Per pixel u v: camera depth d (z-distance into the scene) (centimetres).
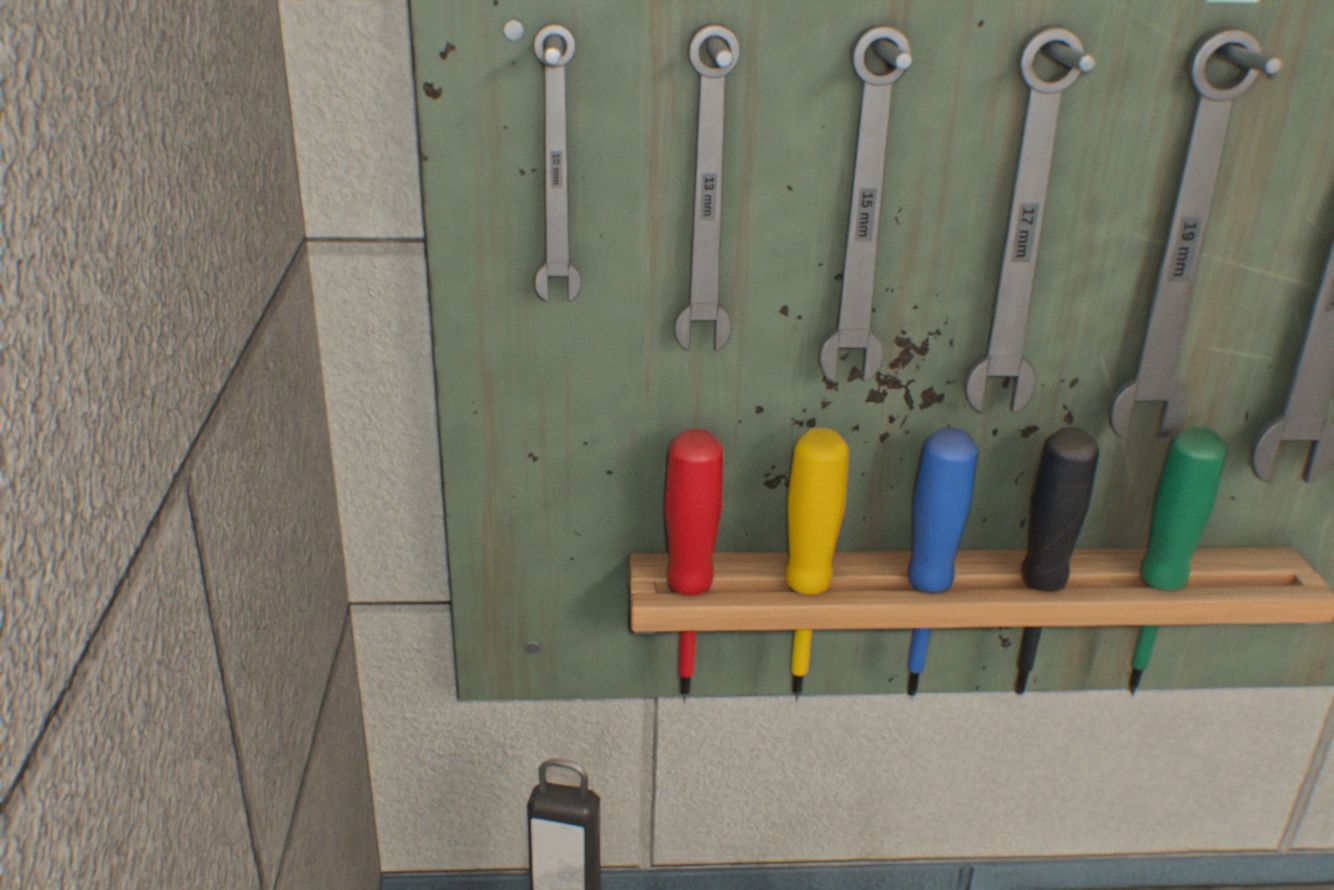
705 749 91.0
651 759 91.2
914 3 62.2
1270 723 92.7
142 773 43.9
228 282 54.9
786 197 66.8
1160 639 83.3
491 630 80.0
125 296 42.5
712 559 77.0
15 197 34.3
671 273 68.6
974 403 71.4
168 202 47.0
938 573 73.6
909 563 75.0
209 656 51.8
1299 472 77.3
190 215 49.6
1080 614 74.5
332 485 77.3
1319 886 100.8
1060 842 97.8
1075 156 66.6
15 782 34.1
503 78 63.0
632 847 95.5
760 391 72.5
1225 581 77.4
